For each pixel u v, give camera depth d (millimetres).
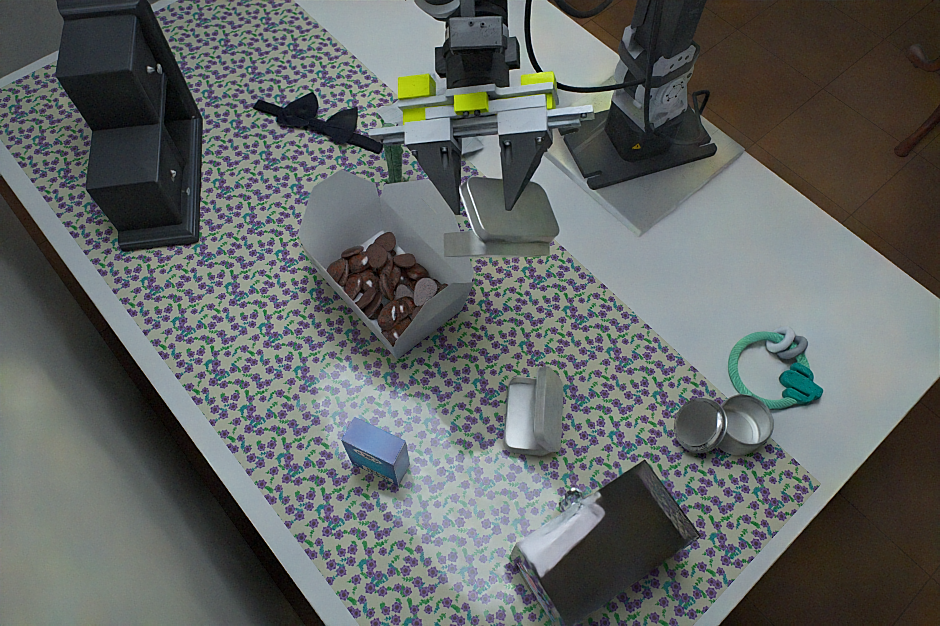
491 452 871
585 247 1013
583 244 1015
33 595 417
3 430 574
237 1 1228
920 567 1516
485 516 835
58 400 827
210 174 1056
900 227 1925
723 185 1070
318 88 1140
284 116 1094
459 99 613
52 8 1724
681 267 1001
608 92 1130
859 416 905
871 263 1012
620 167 1048
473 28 549
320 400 896
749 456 876
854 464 875
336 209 924
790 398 899
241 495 841
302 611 1448
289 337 936
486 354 931
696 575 810
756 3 2325
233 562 1165
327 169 1065
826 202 1958
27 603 403
